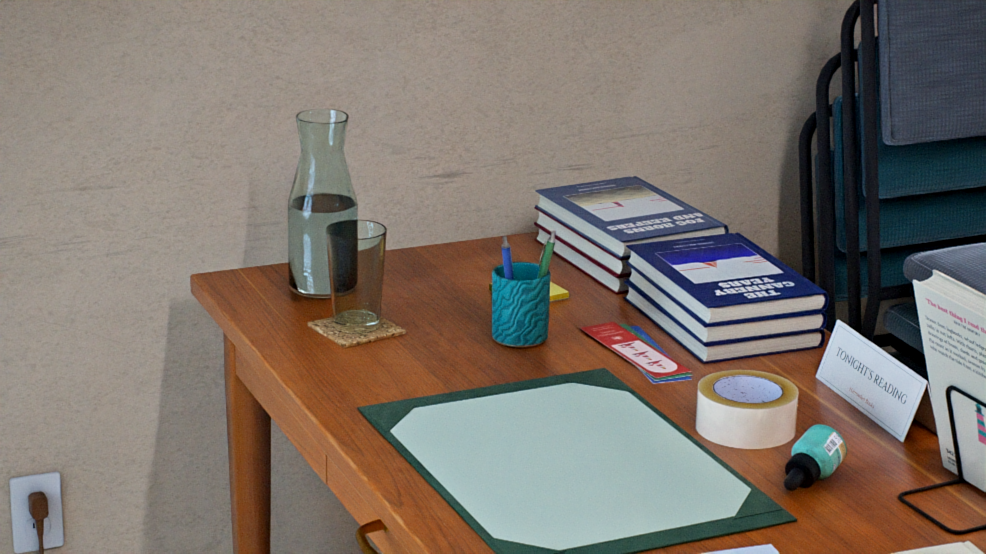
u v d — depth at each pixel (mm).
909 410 2463
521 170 3164
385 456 2404
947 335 2272
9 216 2881
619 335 2744
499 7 3065
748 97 3277
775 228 3374
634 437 2455
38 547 3049
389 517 2288
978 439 2303
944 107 3077
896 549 2217
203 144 2957
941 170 3165
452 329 2762
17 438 2990
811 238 3260
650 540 2220
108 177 2918
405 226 3119
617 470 2373
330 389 2575
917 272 3036
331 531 3237
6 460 2994
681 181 3278
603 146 3205
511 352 2693
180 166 2954
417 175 3100
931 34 3053
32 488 3016
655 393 2582
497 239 3087
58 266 2932
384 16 3000
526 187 3177
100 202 2925
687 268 2769
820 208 3194
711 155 3284
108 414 3032
